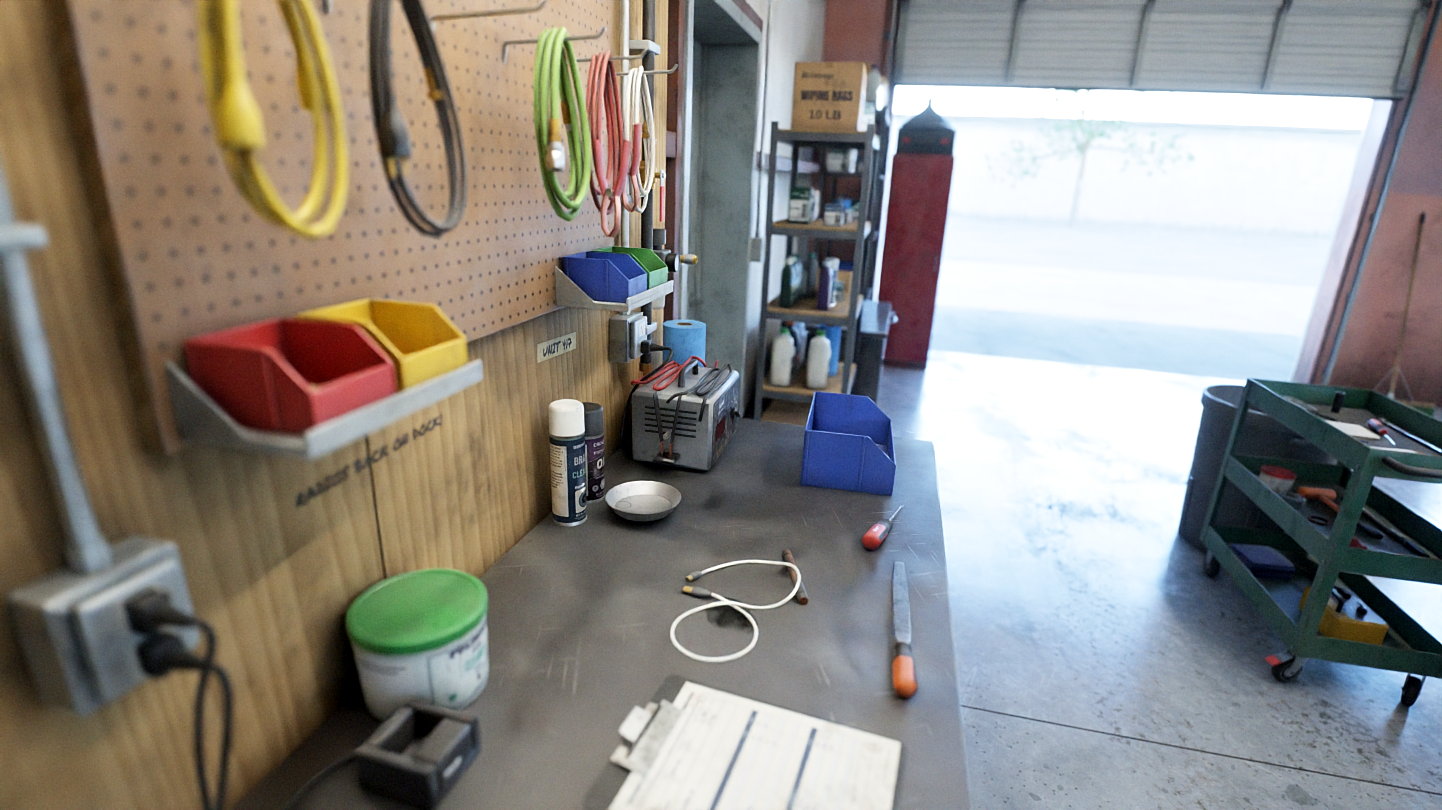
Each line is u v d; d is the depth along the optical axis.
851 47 5.829
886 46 5.761
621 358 1.581
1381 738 2.041
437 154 0.889
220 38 0.496
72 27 0.483
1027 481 3.799
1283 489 2.632
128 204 0.534
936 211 5.599
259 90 0.632
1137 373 6.193
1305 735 2.048
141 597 0.532
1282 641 2.491
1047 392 5.489
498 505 1.188
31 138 0.485
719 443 1.615
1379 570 2.063
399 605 0.856
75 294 0.526
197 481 0.644
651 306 1.643
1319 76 5.063
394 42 0.790
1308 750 1.991
